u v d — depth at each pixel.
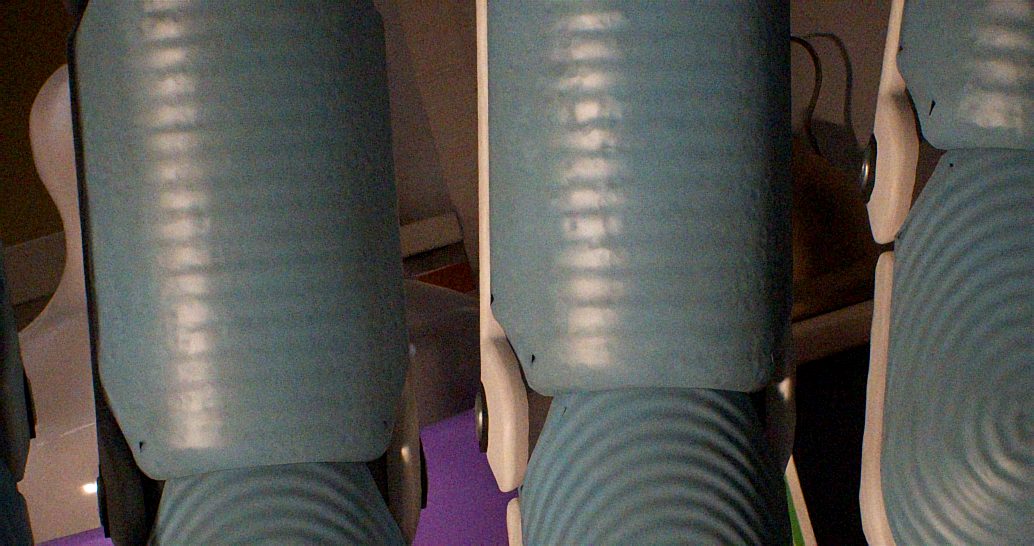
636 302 0.120
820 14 2.584
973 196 0.109
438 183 2.921
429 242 2.865
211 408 0.123
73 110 0.129
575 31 0.120
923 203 0.111
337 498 0.124
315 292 0.124
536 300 0.121
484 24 0.126
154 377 0.124
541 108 0.121
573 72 0.120
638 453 0.118
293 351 0.124
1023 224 0.108
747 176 0.121
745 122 0.121
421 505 0.132
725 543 0.116
